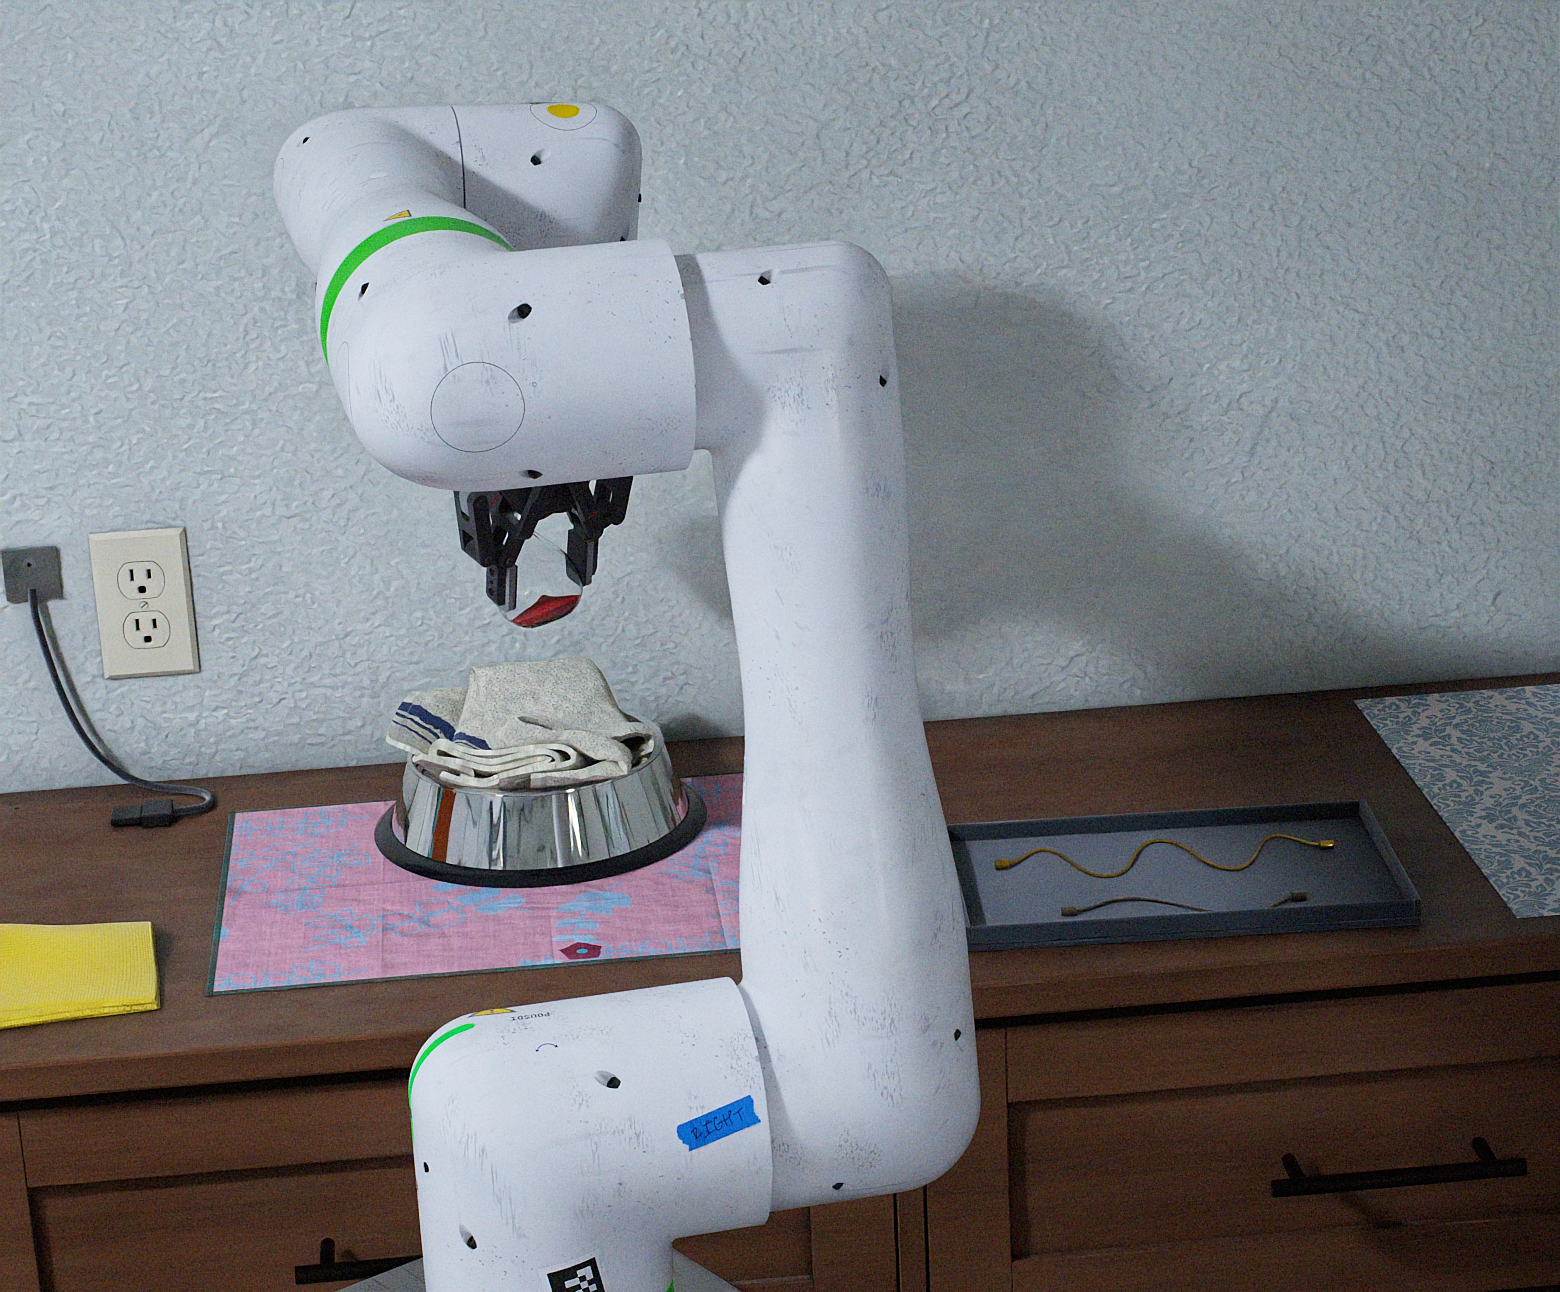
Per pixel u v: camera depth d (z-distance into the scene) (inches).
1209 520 104.33
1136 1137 90.20
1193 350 102.55
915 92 99.26
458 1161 71.87
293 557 101.94
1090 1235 91.01
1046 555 104.18
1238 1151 90.63
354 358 70.51
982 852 94.95
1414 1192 91.53
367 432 70.58
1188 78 99.89
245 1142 87.46
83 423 100.04
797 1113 72.76
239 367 99.95
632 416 70.68
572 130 86.92
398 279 71.10
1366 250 102.07
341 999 88.34
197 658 102.56
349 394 70.67
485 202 86.21
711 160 99.33
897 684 73.21
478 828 95.04
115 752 103.36
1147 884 92.37
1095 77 99.62
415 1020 86.96
